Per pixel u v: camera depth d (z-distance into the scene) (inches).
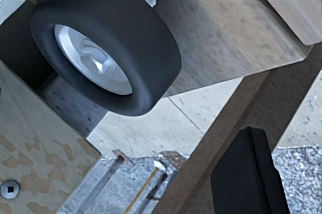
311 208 87.71
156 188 118.24
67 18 6.35
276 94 18.04
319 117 65.66
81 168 10.71
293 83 18.55
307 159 76.10
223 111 18.67
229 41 7.85
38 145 10.31
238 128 16.99
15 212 9.89
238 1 7.01
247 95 18.14
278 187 5.48
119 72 7.43
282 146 77.20
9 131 10.06
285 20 6.72
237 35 7.61
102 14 6.27
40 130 10.38
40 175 10.25
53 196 10.32
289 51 7.18
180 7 7.93
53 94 11.36
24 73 12.68
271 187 5.45
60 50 7.78
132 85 6.71
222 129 17.56
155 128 102.22
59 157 10.50
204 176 16.09
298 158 77.29
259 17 7.00
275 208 5.25
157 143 108.05
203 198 15.85
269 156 5.78
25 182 10.08
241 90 18.89
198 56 8.71
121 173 143.42
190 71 9.27
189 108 86.18
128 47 6.29
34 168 10.21
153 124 101.23
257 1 6.83
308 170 78.30
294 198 88.90
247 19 7.19
